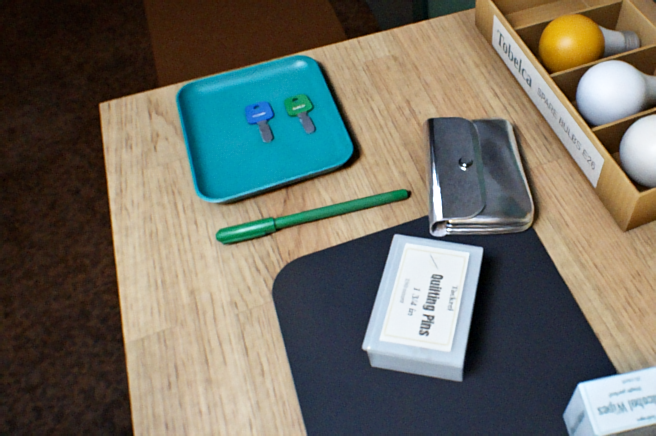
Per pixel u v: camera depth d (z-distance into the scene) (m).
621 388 0.332
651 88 0.507
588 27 0.524
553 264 0.446
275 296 0.426
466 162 0.474
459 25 0.622
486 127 0.509
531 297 0.430
